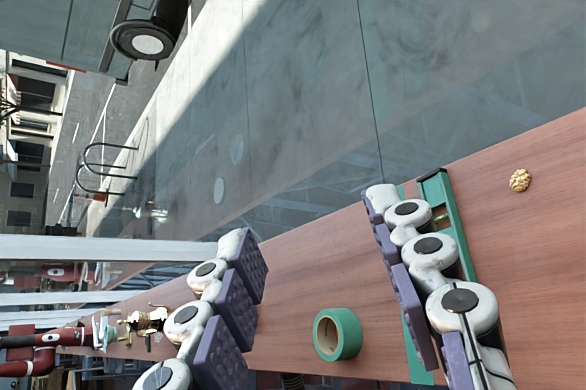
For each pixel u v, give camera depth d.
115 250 1.421
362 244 0.826
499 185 0.598
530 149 0.566
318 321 0.844
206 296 0.133
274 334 1.070
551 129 0.545
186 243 1.567
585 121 0.513
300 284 0.993
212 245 1.622
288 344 1.012
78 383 10.559
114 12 5.383
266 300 1.119
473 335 0.083
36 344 3.007
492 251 0.598
